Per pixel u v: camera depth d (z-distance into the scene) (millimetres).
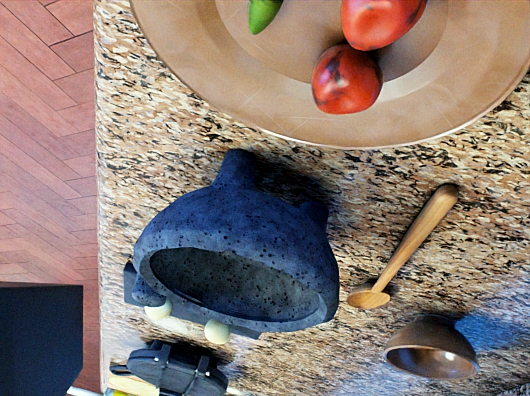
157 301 754
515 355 899
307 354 1105
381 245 719
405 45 452
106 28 519
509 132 514
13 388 60
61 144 2543
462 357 792
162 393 1355
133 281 955
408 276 768
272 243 545
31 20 1953
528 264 681
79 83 2171
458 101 470
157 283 659
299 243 557
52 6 1880
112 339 1309
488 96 455
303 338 1040
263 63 501
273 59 494
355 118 518
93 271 3677
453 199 583
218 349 1200
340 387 1228
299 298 674
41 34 1999
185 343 1216
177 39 483
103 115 628
